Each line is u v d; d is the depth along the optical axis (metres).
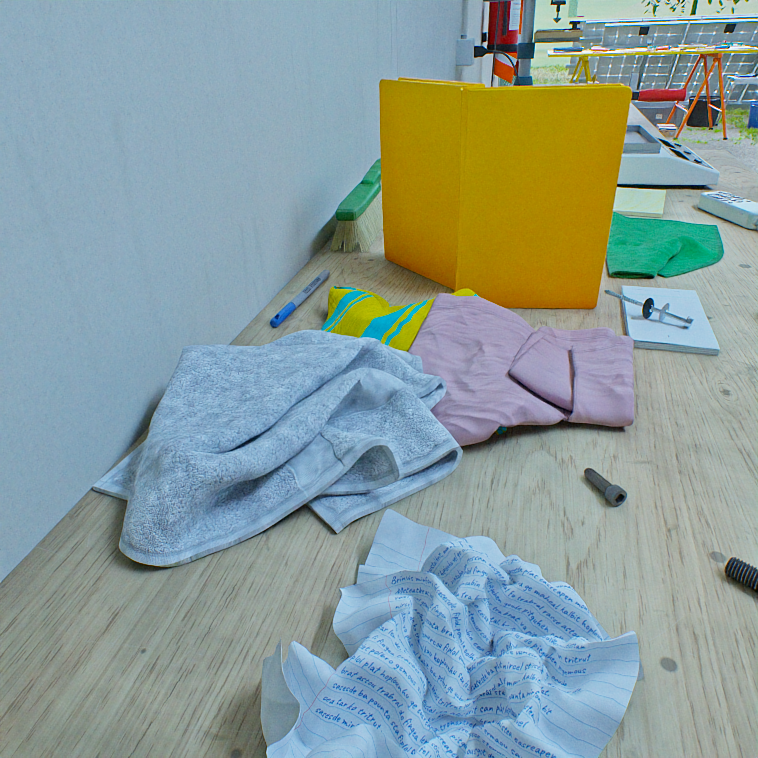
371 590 0.313
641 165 1.049
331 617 0.320
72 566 0.356
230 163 0.584
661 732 0.263
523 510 0.385
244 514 0.382
